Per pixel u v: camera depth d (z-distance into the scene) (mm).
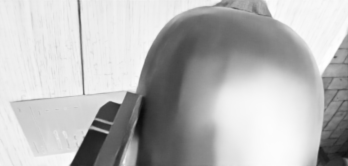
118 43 306
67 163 422
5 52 287
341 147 2442
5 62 295
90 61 314
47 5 265
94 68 321
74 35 290
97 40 299
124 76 337
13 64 298
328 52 378
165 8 290
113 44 306
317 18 337
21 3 259
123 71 332
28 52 292
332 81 1840
